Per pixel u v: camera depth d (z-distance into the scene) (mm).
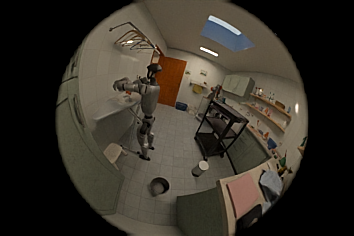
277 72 459
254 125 1384
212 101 1332
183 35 1141
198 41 1299
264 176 210
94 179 135
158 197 586
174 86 2820
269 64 525
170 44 1829
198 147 1624
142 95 574
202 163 977
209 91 3132
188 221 200
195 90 3028
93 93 390
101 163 265
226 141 1763
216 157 1463
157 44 1319
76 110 91
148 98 588
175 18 494
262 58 571
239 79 1772
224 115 1012
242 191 163
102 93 537
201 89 2994
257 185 172
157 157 1145
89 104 367
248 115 1649
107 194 182
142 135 753
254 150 858
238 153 1209
